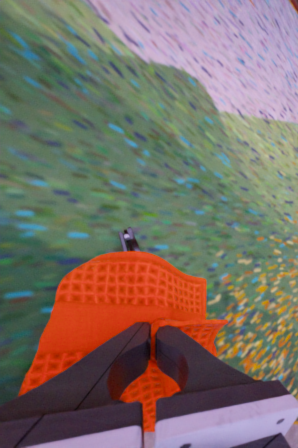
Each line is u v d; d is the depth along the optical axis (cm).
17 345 11.8
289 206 25.7
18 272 12.0
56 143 13.4
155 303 12.9
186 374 7.0
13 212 12.1
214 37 21.1
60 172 13.4
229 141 21.2
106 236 14.6
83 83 14.4
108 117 15.2
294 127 27.4
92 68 14.8
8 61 12.4
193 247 18.2
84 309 12.6
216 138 20.3
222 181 20.4
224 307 19.5
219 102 20.8
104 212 14.6
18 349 11.8
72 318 12.3
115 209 15.0
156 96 17.3
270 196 23.9
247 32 23.7
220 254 19.7
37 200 12.7
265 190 23.6
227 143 21.0
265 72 25.0
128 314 13.0
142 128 16.5
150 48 17.3
